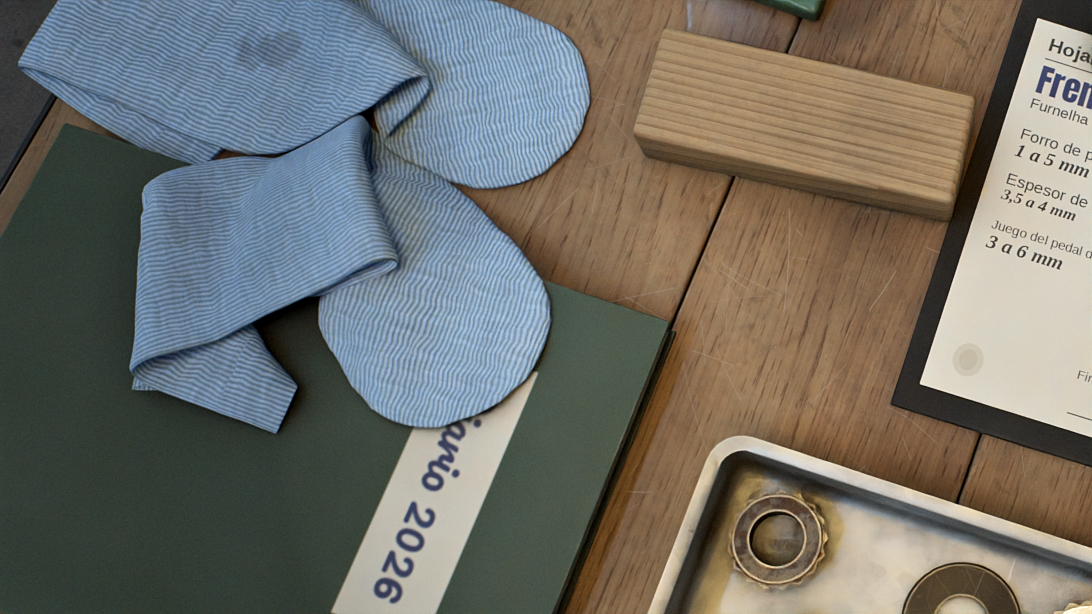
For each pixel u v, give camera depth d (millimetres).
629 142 660
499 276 613
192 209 597
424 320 602
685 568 579
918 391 638
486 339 603
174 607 567
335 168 600
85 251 601
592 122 661
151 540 573
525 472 595
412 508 586
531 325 608
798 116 637
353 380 594
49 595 564
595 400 605
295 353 598
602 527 612
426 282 606
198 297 585
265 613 570
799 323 645
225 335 580
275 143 638
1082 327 653
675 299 642
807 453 629
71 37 633
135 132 633
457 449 594
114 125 634
